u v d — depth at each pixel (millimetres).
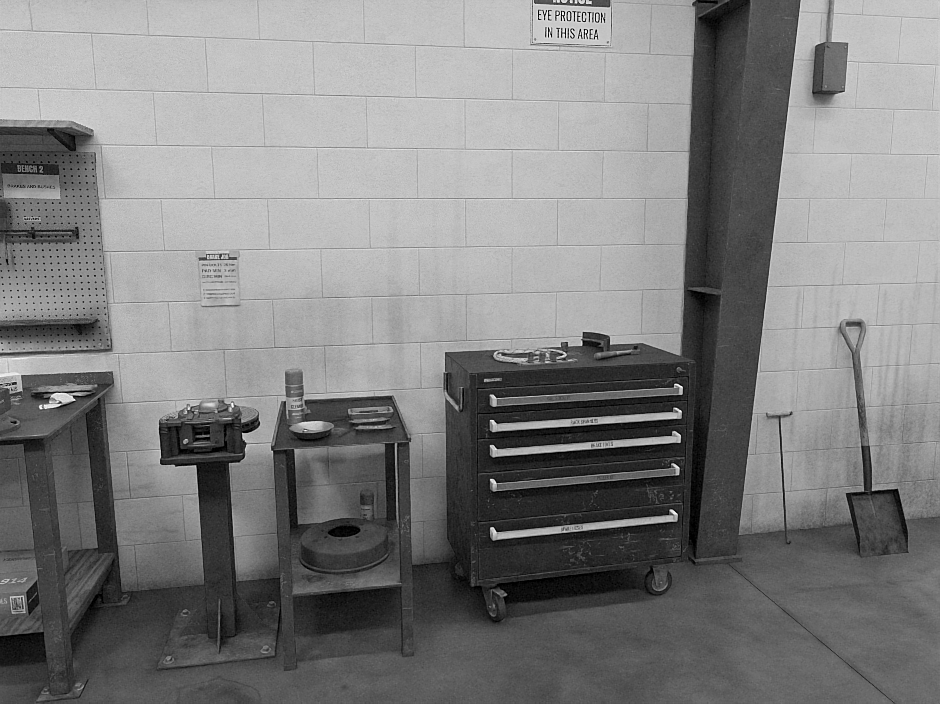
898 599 3046
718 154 3238
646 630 2828
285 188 3022
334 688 2488
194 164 2943
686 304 3391
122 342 2997
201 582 3212
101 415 2923
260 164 2990
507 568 2851
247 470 3173
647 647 2715
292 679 2539
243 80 2929
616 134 3248
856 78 3420
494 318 3274
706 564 3362
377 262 3139
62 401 2617
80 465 3041
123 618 2941
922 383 3748
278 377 3136
